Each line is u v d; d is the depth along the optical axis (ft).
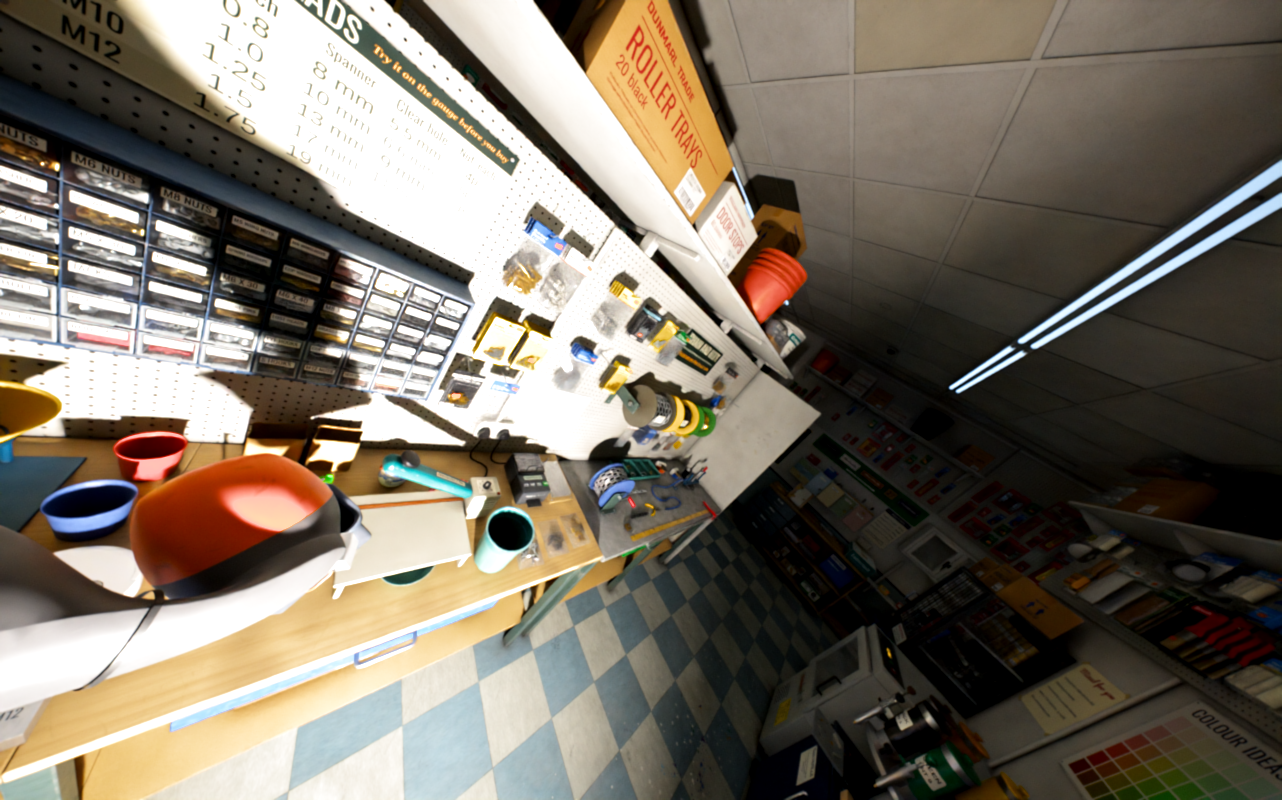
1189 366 3.979
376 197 1.954
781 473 14.819
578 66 1.508
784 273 4.372
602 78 1.610
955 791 3.095
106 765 1.941
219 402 2.155
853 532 12.402
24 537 0.527
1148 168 2.721
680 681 5.945
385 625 2.082
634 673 5.527
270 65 1.421
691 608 7.846
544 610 4.701
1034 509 9.153
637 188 2.474
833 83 4.083
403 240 2.199
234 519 0.802
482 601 2.616
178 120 1.378
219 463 0.848
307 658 1.736
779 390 7.738
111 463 1.837
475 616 4.177
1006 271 4.775
